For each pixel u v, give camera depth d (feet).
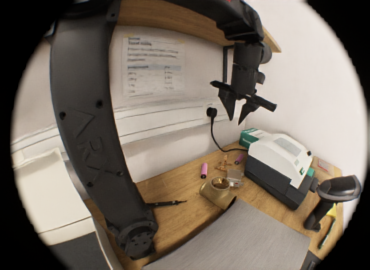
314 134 1.392
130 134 1.033
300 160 0.837
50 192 0.361
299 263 0.248
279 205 0.850
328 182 0.428
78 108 0.199
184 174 1.348
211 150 2.098
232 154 1.739
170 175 1.327
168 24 0.862
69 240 0.390
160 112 1.145
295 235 0.439
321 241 0.346
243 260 0.403
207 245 0.521
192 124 1.436
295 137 1.710
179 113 1.279
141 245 0.406
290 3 0.728
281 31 1.240
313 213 0.496
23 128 0.390
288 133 1.813
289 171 0.794
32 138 0.427
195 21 0.817
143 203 0.445
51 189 0.370
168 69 1.181
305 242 0.356
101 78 0.213
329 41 0.601
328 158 1.195
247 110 0.801
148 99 1.186
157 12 0.623
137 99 1.116
